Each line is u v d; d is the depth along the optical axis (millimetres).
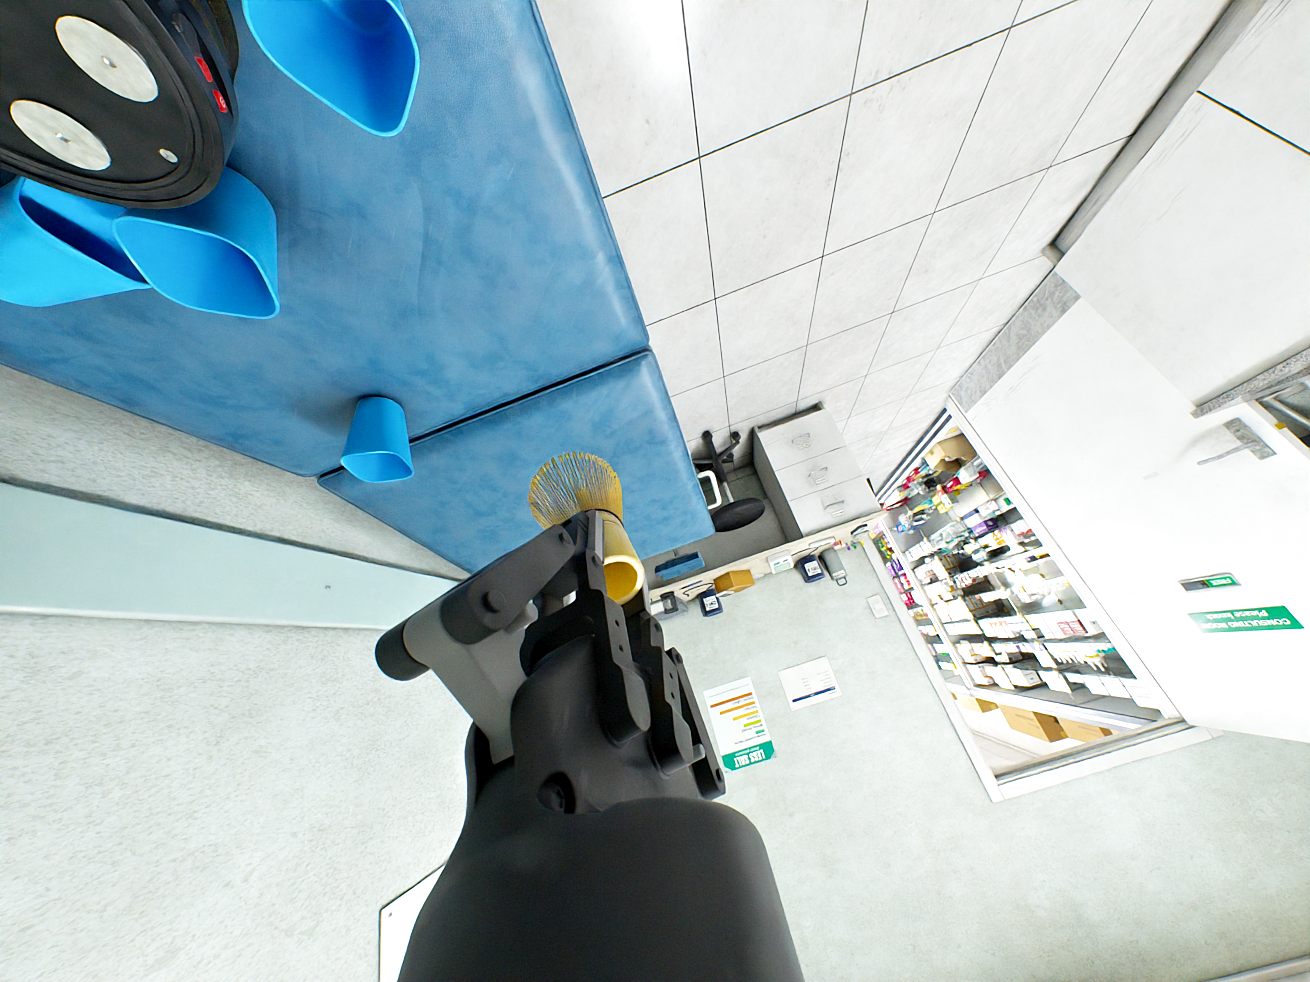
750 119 891
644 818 64
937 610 3797
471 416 586
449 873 64
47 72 164
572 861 58
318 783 495
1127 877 1601
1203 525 1462
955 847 1731
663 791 103
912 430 2891
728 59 790
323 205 313
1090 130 1165
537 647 118
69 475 383
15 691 317
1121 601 1841
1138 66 1041
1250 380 1107
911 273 1469
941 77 929
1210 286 1131
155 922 345
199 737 408
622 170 905
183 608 420
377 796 558
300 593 538
